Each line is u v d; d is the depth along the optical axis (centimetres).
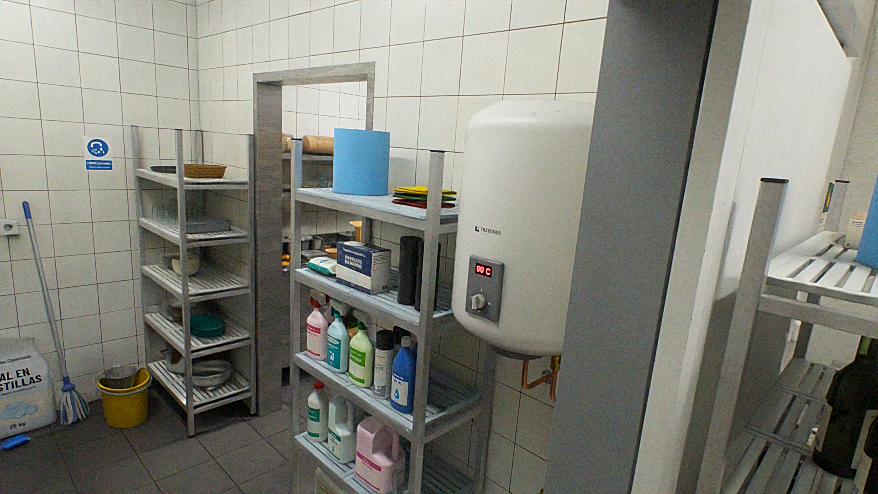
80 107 289.1
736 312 75.1
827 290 69.7
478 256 117.6
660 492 76.7
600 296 81.7
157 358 349.0
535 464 169.7
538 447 168.1
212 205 337.9
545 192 106.9
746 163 74.6
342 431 192.4
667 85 71.0
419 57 187.3
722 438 78.4
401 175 201.4
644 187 74.8
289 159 391.6
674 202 72.0
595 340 83.2
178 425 305.6
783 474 90.7
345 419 196.5
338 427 193.4
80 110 289.4
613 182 78.1
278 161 294.9
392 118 201.5
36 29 268.5
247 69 282.6
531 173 106.9
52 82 277.8
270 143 289.1
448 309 159.8
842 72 126.9
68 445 279.2
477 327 120.3
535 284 111.3
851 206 219.8
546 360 162.0
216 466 271.0
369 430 179.5
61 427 295.0
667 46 70.4
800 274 77.5
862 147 215.1
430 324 145.7
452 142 180.3
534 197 107.6
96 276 312.1
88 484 250.4
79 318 309.9
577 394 86.7
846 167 219.5
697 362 77.4
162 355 351.0
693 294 69.2
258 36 269.9
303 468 274.7
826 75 110.3
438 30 179.3
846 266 87.6
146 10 303.0
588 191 81.2
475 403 186.3
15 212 277.4
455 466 197.7
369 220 216.4
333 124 414.2
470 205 119.1
